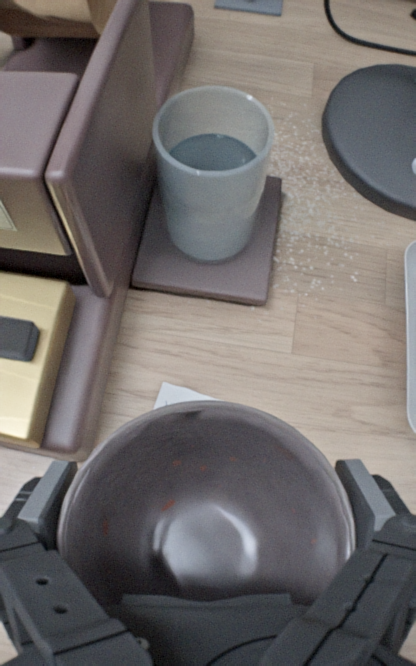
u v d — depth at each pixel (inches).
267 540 7.16
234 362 14.05
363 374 13.99
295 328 14.39
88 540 5.76
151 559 7.09
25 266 12.73
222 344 14.21
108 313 12.56
